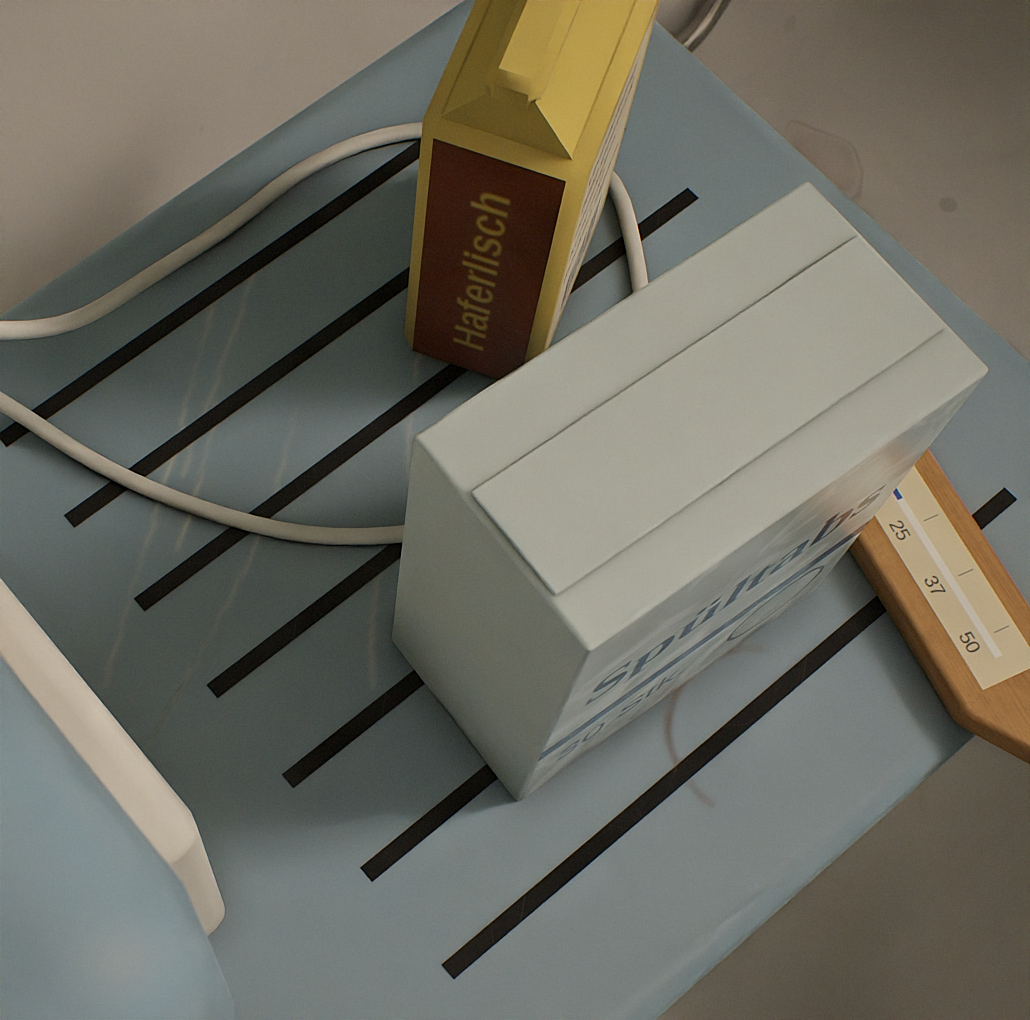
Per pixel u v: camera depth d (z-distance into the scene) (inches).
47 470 21.81
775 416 15.44
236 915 19.81
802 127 43.38
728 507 15.18
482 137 17.65
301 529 21.28
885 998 33.54
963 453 21.97
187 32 28.58
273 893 19.90
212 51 29.44
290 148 23.56
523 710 17.60
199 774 20.41
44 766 9.40
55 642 20.99
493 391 15.58
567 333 22.56
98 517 21.58
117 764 15.57
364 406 22.16
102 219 30.96
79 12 26.41
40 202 29.32
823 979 35.40
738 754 20.53
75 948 8.81
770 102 43.41
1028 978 28.92
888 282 15.94
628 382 15.62
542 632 15.50
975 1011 29.44
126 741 15.76
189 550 21.43
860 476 16.06
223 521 21.38
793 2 42.66
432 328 21.48
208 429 22.01
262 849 20.09
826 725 20.67
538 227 18.56
